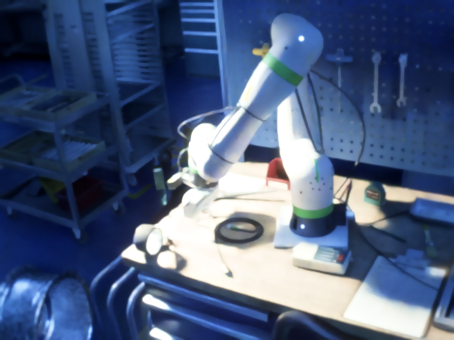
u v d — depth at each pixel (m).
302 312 0.928
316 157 1.668
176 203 3.868
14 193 3.847
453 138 1.760
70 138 3.674
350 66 1.846
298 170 1.672
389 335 1.349
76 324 2.655
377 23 1.730
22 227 3.743
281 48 1.501
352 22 1.773
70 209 3.501
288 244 1.721
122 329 2.754
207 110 5.446
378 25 1.731
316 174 1.647
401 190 1.973
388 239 1.711
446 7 1.589
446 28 1.617
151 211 3.799
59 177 3.226
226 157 1.610
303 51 1.483
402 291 1.476
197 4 5.945
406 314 1.392
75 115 3.173
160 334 1.898
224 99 2.717
